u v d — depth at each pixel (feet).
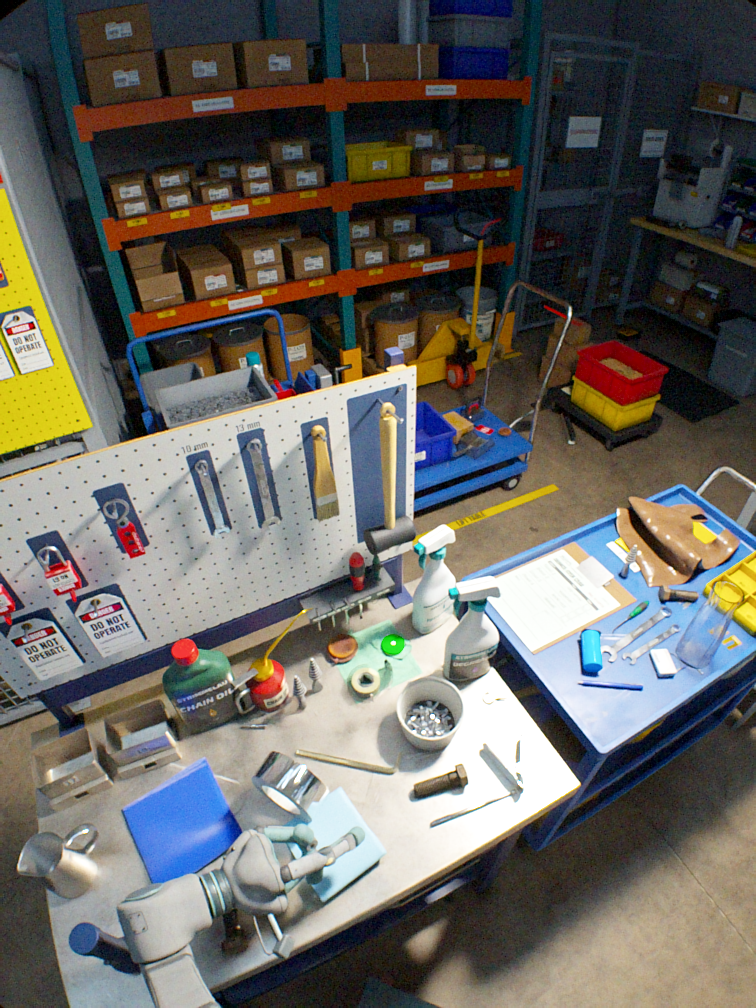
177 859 2.660
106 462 2.304
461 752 3.163
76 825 2.828
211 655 3.028
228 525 2.831
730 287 13.321
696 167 11.443
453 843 2.781
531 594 4.284
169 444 2.397
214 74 7.738
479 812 2.900
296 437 2.695
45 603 2.577
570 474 9.872
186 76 7.590
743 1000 3.979
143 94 7.503
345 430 2.812
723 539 4.503
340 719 3.335
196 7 9.227
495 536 8.697
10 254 3.491
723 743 6.002
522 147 10.621
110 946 2.083
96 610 2.637
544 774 3.047
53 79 8.898
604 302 15.152
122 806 2.922
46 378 4.123
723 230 12.009
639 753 4.324
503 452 8.756
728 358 11.826
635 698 3.594
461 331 11.323
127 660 3.084
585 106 14.300
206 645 3.308
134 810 2.887
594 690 3.653
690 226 12.301
